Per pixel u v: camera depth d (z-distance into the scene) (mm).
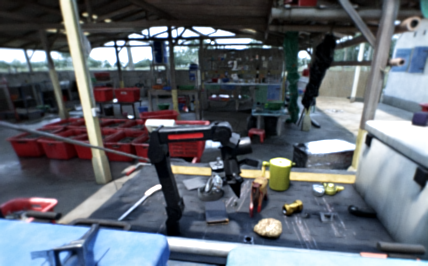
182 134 791
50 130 4133
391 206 934
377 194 1044
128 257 349
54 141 3431
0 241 381
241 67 7376
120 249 364
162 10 4293
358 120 6007
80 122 4599
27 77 8267
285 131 5048
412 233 805
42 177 3019
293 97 4276
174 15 4719
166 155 864
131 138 3939
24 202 1945
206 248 469
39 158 3634
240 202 1167
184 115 6663
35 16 6274
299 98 9873
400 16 2074
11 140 3529
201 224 1007
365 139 1157
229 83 6975
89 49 2466
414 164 817
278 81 7367
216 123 820
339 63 3241
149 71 10656
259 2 3427
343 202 1161
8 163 3451
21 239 386
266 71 7304
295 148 3155
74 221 459
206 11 4201
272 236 911
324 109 7475
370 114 2176
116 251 360
